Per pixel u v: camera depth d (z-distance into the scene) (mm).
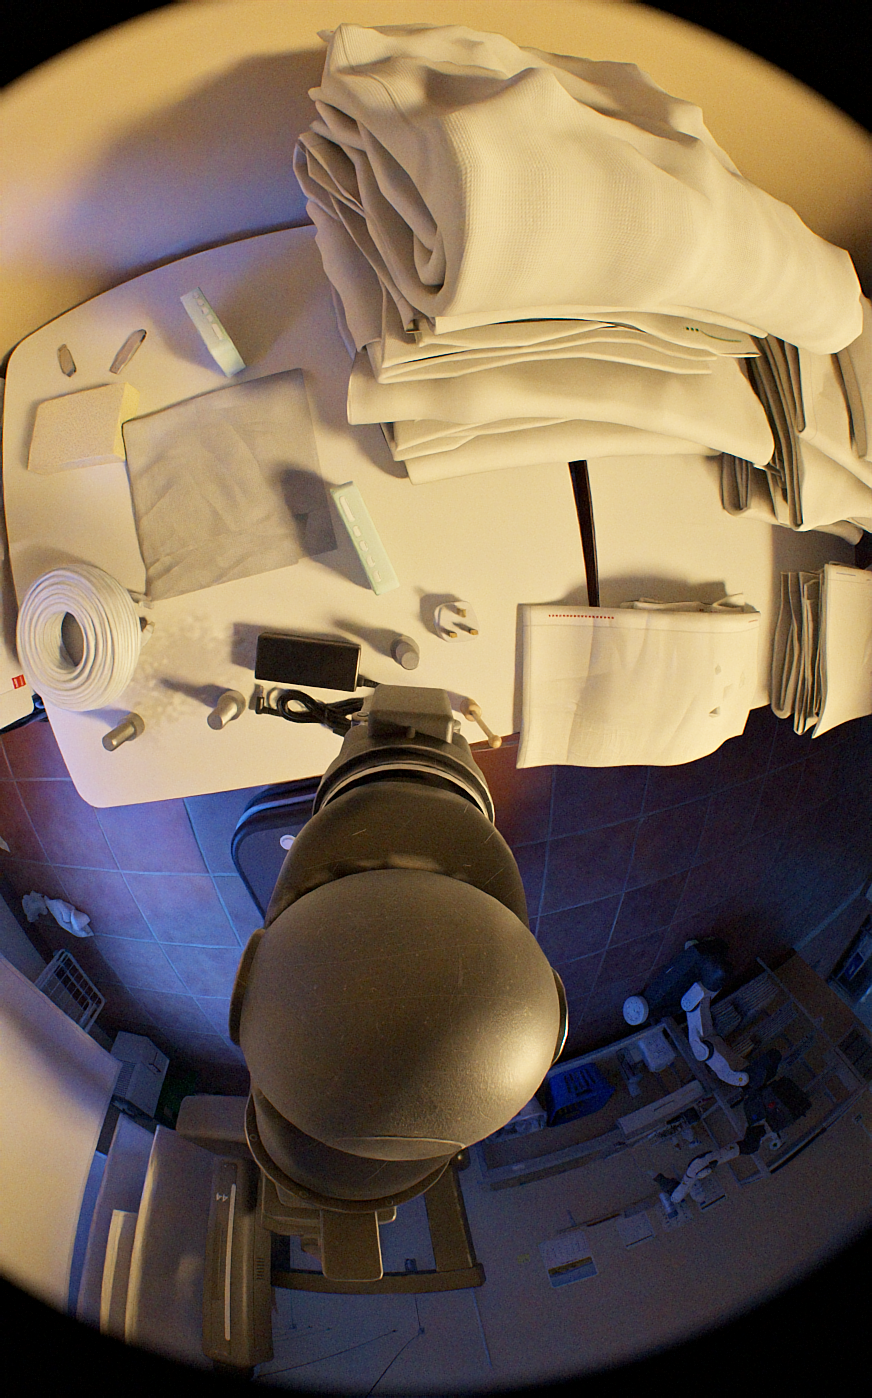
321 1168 58
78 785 453
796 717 492
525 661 463
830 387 211
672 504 441
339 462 398
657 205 61
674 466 428
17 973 352
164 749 454
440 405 275
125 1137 366
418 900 73
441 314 142
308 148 125
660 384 259
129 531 387
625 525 443
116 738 384
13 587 411
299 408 375
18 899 1303
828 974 3181
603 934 1646
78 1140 249
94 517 376
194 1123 340
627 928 1662
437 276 125
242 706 434
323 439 389
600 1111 1706
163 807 1255
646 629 417
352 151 117
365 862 105
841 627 411
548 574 450
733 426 276
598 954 1689
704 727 441
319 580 427
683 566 463
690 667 411
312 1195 64
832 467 267
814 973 1875
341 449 394
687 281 100
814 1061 1140
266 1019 55
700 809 1515
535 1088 53
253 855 1027
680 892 1651
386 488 410
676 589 470
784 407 261
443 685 469
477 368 248
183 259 293
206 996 1530
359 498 351
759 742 1475
